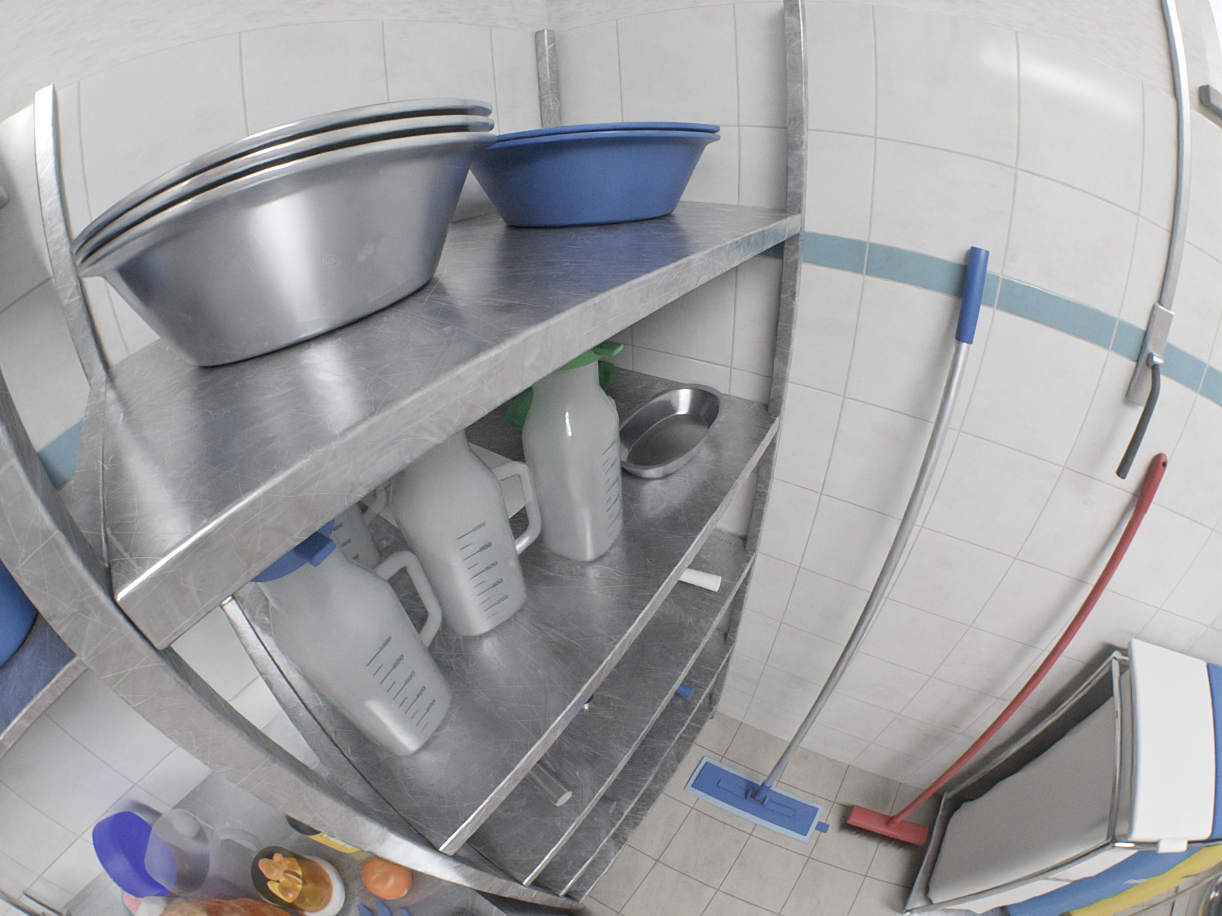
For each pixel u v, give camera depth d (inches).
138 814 12.31
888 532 30.43
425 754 13.17
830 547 34.10
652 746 35.94
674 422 29.07
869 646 36.36
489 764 13.01
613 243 14.96
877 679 37.60
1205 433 12.16
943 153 17.38
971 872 22.65
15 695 4.03
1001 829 22.94
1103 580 18.81
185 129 11.23
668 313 32.43
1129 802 9.83
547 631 17.52
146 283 6.25
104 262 5.18
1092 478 19.14
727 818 43.91
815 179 22.29
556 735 14.63
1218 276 8.54
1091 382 17.33
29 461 2.34
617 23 22.50
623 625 17.61
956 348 20.85
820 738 47.23
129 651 3.40
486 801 11.94
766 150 22.90
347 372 7.60
